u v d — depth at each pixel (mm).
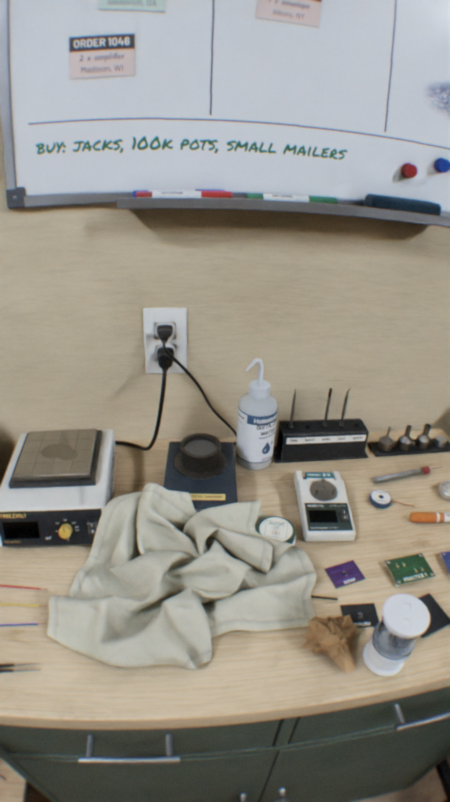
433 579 541
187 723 392
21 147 535
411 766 712
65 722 374
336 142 584
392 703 487
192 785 587
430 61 530
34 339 690
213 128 559
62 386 738
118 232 625
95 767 508
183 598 466
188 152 572
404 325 756
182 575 510
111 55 491
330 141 583
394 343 772
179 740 469
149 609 487
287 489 694
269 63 521
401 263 698
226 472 646
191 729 452
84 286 659
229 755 514
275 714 402
